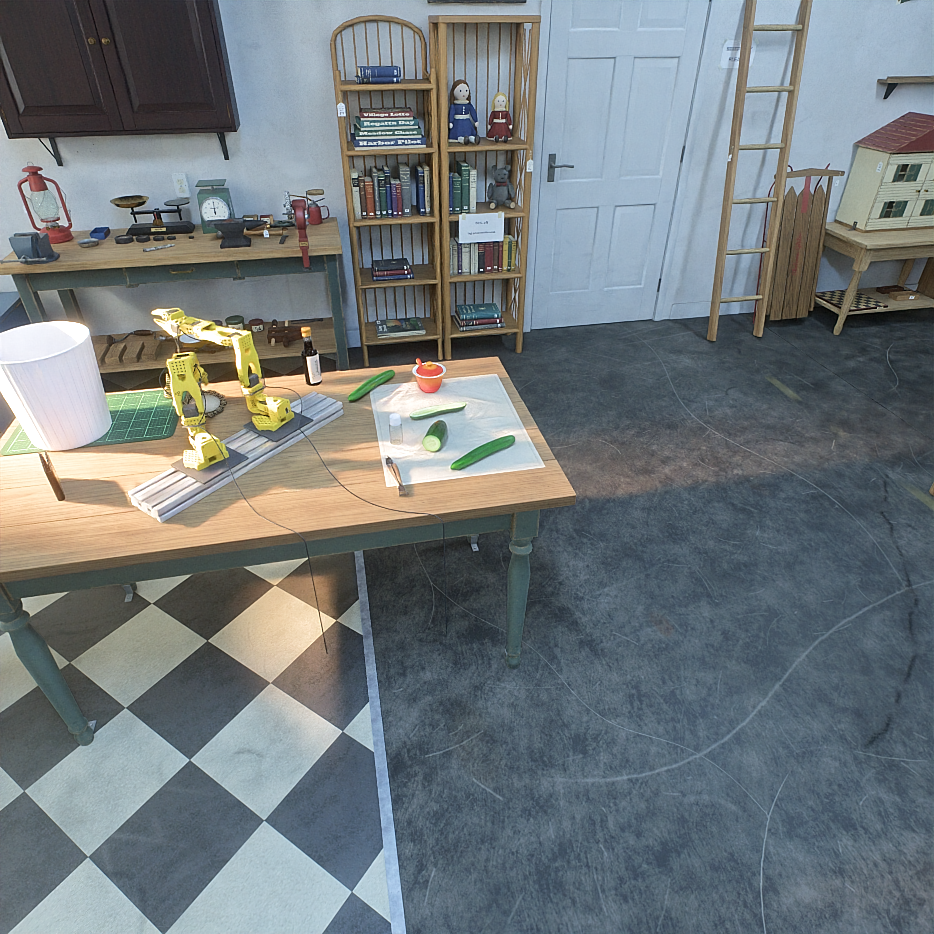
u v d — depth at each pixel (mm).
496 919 1497
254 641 2158
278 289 3764
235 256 3061
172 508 1516
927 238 3939
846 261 4465
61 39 2738
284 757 1822
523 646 2141
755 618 2241
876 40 3665
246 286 3716
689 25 3424
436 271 3596
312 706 1956
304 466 1684
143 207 3376
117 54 2807
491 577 2403
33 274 3001
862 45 3665
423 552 2514
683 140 3762
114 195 3317
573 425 3287
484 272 3699
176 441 1782
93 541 1445
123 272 3077
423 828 1664
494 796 1732
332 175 3477
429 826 1668
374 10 3101
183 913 1507
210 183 3246
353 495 1583
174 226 3293
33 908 1515
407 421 1868
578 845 1630
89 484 1620
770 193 4061
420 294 3961
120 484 1620
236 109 3158
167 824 1672
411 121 3178
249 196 3451
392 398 1979
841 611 2267
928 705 1960
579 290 4180
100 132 2953
